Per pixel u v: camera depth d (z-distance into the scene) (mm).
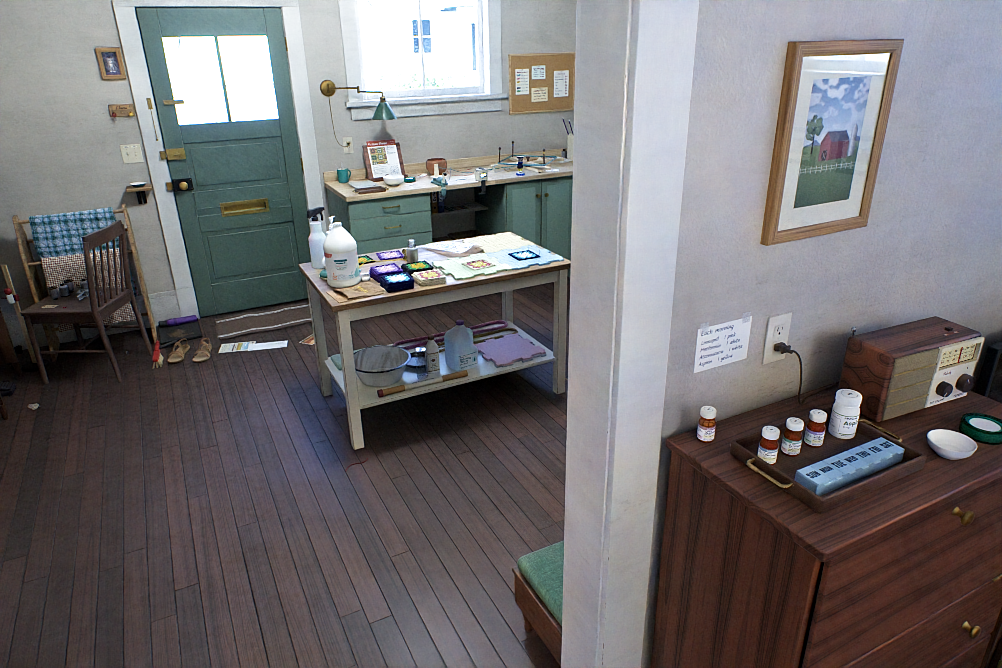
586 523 1527
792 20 1222
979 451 1355
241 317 4877
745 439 1363
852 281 1571
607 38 1125
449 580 2490
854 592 1206
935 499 1220
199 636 2274
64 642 2260
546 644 2073
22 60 3946
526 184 5082
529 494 2949
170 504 2927
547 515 2818
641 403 1358
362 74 4905
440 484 3026
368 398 3313
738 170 1288
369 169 4930
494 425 3479
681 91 1140
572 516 1582
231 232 4795
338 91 4806
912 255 1645
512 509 2858
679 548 1484
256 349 4382
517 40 5283
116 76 4161
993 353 1684
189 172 4540
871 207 1509
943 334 1478
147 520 2832
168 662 2180
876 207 1517
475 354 3579
